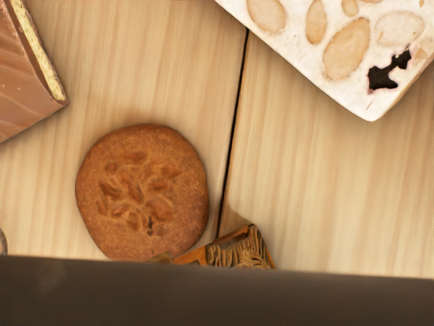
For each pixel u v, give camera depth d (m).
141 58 0.248
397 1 0.212
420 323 0.062
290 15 0.220
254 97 0.238
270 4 0.222
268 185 0.238
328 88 0.218
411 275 0.228
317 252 0.235
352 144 0.231
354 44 0.216
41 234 0.260
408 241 0.228
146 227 0.241
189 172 0.239
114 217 0.245
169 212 0.241
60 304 0.061
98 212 0.247
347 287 0.067
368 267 0.231
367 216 0.231
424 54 0.211
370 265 0.231
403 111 0.227
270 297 0.064
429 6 0.210
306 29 0.219
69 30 0.254
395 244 0.229
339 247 0.233
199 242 0.245
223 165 0.242
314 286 0.067
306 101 0.234
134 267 0.069
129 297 0.063
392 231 0.229
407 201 0.227
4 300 0.061
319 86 0.219
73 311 0.061
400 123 0.227
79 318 0.060
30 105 0.246
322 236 0.234
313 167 0.234
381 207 0.229
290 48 0.221
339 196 0.233
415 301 0.065
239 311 0.062
